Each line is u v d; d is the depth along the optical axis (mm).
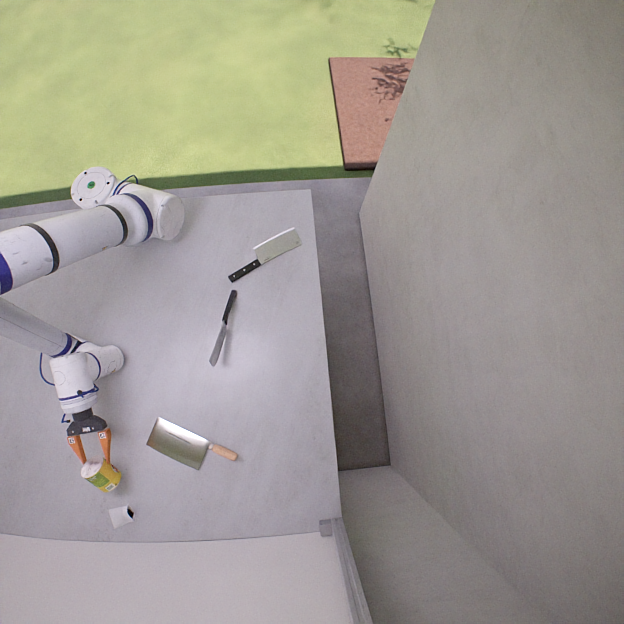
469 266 859
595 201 451
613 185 414
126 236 805
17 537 855
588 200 464
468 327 886
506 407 723
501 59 621
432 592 708
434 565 821
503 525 727
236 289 1117
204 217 1186
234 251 1154
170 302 1096
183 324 1078
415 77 1078
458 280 927
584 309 492
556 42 466
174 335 1067
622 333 420
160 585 677
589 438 482
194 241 1159
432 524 1062
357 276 2099
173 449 965
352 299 2056
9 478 916
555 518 551
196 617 568
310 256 1158
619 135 389
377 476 1635
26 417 972
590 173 453
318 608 586
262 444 987
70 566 730
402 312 1458
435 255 1071
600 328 461
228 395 1022
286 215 1199
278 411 1015
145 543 886
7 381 1000
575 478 508
